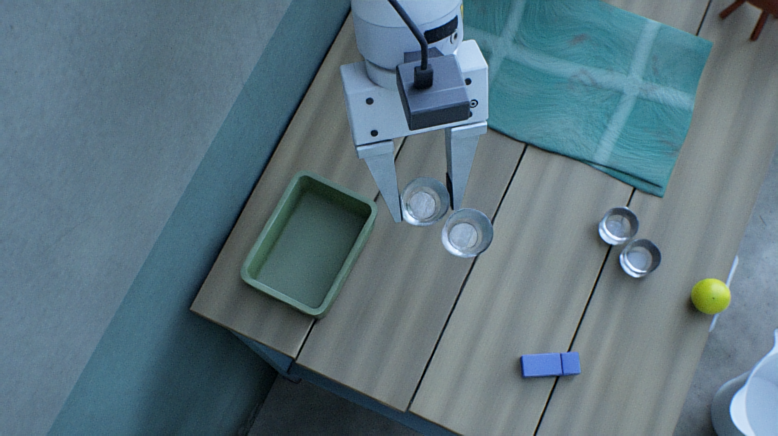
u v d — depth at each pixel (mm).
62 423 808
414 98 537
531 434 964
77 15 544
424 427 1591
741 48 1103
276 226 998
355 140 643
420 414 972
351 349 994
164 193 805
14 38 493
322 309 945
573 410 971
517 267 1021
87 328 769
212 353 1231
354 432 1803
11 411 695
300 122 1079
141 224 785
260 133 1006
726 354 1843
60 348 733
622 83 1085
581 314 1004
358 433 1802
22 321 647
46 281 657
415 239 1033
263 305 1010
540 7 1115
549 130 1065
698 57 1090
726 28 1112
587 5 1116
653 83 1084
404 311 1007
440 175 1056
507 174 1056
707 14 1118
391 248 1030
